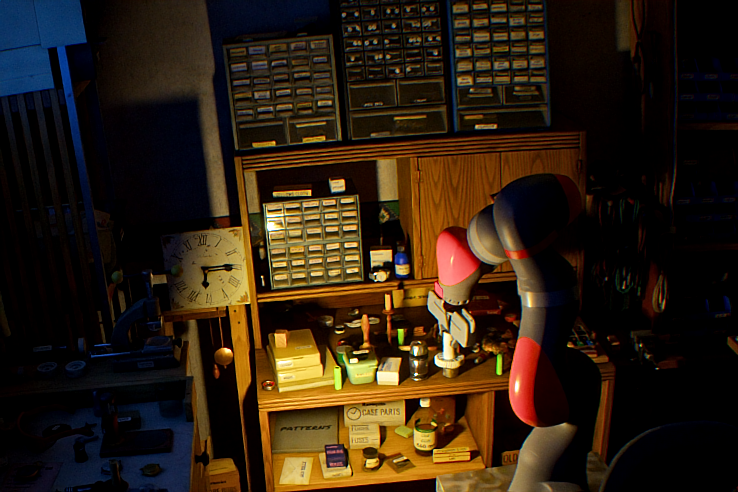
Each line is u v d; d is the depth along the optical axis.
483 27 2.442
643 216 2.577
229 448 3.495
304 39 2.515
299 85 2.581
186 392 2.167
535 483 2.114
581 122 2.796
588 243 2.991
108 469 2.001
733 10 2.498
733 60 2.417
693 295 2.746
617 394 2.905
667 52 2.349
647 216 2.603
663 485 1.753
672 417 3.020
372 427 2.932
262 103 2.622
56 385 2.297
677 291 2.812
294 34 2.583
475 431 2.844
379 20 2.468
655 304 2.658
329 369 2.746
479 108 2.723
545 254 1.909
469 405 2.907
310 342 2.752
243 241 2.604
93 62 2.231
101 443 2.125
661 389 2.658
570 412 1.990
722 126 2.428
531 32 2.428
